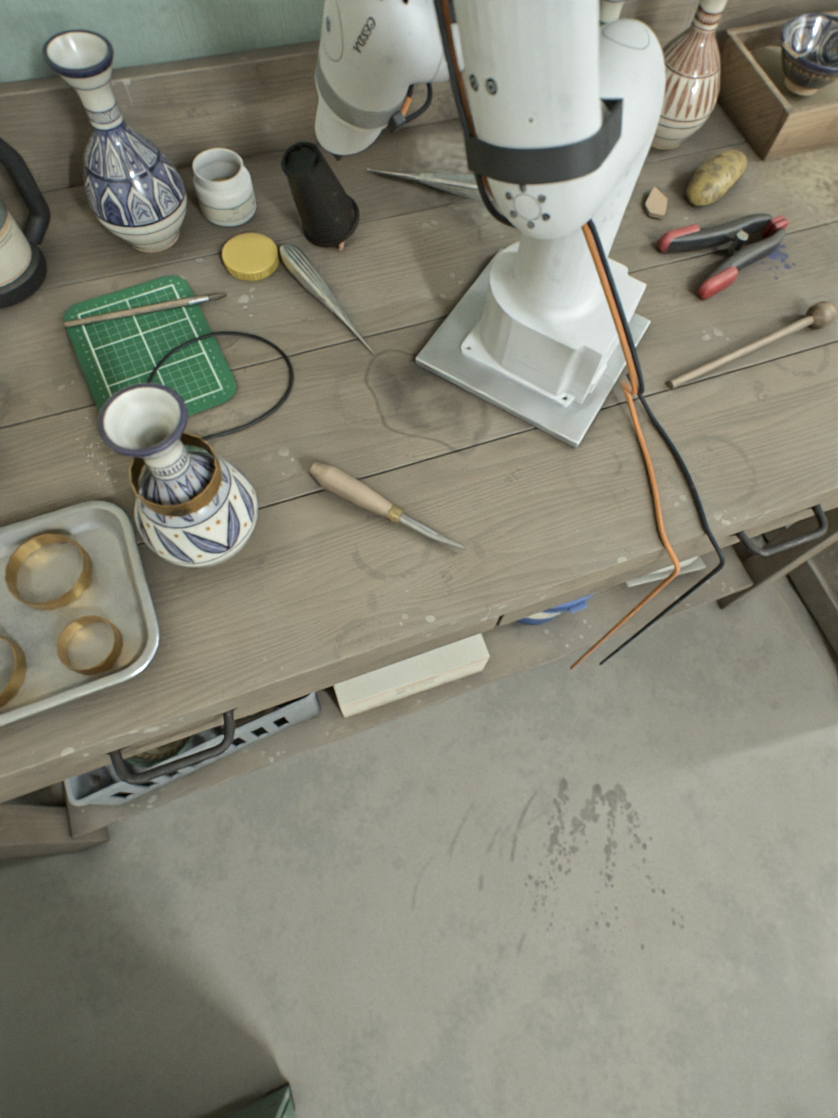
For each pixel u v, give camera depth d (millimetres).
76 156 705
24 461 595
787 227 788
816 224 793
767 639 1489
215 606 554
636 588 1341
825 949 1249
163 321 664
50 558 558
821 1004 1214
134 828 1248
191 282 691
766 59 859
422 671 1132
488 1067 1140
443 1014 1165
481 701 1389
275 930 1198
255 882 1226
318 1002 1160
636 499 624
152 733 535
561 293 571
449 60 365
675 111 767
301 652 544
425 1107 1113
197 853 1239
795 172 828
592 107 354
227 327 671
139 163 619
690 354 699
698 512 623
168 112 699
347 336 677
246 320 676
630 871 1278
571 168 374
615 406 665
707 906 1263
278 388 645
